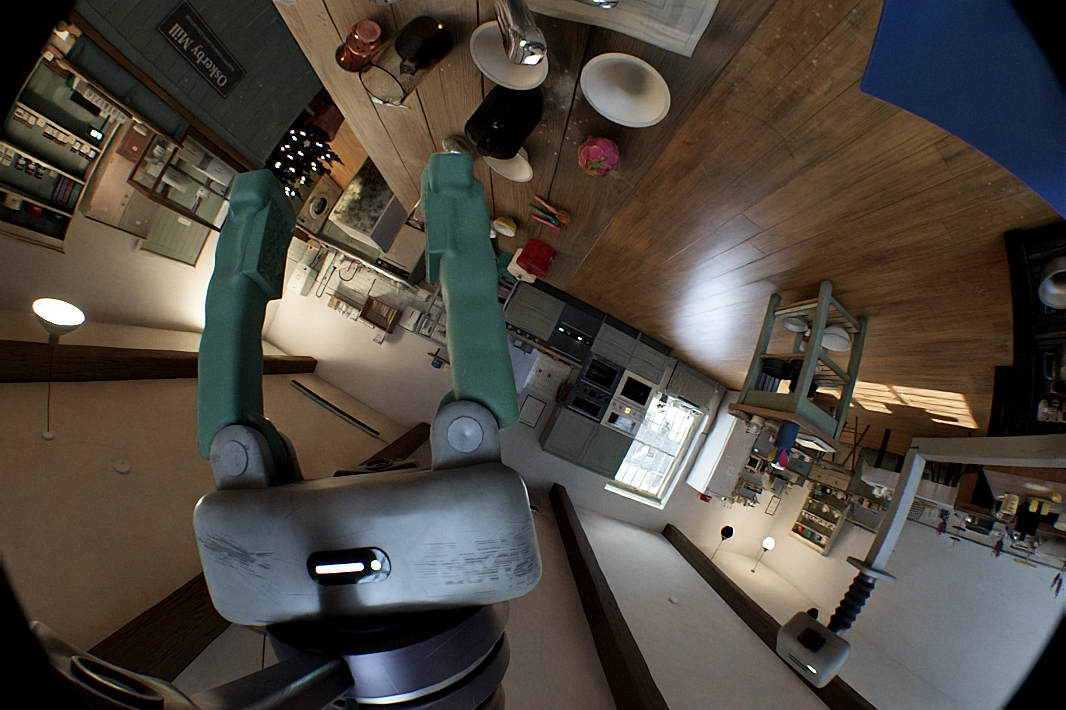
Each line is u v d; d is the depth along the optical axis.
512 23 0.235
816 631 0.202
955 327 0.931
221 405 0.061
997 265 0.494
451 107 0.585
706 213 1.636
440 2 0.311
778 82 0.706
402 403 4.879
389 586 0.053
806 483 5.196
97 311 1.342
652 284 2.967
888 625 1.993
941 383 1.352
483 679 0.051
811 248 1.358
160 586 0.570
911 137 0.506
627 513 5.160
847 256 1.218
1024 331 0.310
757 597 3.386
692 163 1.336
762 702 1.268
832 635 0.186
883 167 0.690
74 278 0.966
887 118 0.527
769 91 0.761
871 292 1.291
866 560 0.232
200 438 0.056
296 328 4.726
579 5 0.271
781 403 1.550
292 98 1.344
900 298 1.146
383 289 4.909
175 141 0.739
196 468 1.378
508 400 0.088
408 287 4.945
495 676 0.055
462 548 0.060
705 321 3.135
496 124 0.444
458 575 0.058
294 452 0.081
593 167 0.476
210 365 0.062
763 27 0.552
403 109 0.639
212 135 0.958
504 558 0.062
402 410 4.874
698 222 1.754
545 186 0.777
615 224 2.271
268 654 0.718
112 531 0.528
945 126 0.121
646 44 0.297
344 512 0.055
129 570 0.481
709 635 2.251
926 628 1.399
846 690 1.053
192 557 0.849
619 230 2.327
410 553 0.057
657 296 3.180
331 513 0.054
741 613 2.735
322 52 0.458
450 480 0.067
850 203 0.947
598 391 4.582
